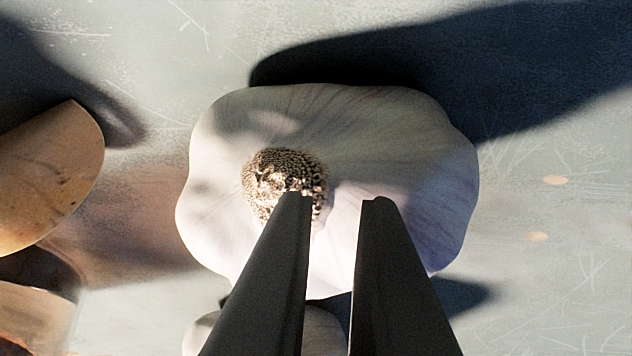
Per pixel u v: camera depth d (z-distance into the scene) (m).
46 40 0.246
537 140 0.257
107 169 0.299
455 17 0.219
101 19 0.236
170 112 0.267
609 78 0.231
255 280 0.087
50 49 0.249
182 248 0.341
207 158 0.236
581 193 0.277
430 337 0.082
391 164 0.212
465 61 0.232
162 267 0.357
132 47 0.244
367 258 0.092
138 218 0.325
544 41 0.222
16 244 0.276
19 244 0.277
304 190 0.215
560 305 0.342
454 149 0.212
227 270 0.237
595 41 0.220
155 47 0.243
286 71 0.245
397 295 0.086
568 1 0.210
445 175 0.211
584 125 0.248
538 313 0.350
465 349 0.388
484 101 0.245
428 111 0.224
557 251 0.308
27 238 0.277
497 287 0.336
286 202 0.099
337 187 0.215
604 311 0.342
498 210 0.291
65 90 0.265
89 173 0.276
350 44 0.232
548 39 0.222
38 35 0.245
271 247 0.092
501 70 0.233
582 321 0.351
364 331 0.089
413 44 0.229
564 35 0.220
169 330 0.412
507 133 0.256
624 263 0.309
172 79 0.254
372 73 0.241
